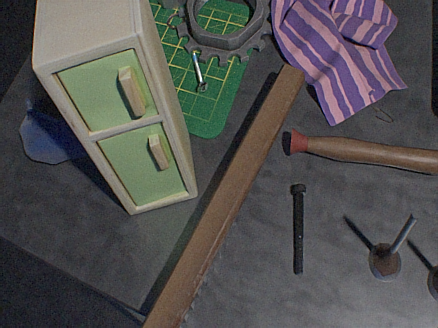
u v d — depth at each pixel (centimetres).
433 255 38.4
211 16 53.9
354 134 44.8
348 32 48.3
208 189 44.1
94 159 34.6
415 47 48.8
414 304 36.8
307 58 48.5
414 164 40.6
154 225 43.1
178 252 41.6
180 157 37.3
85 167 47.0
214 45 50.2
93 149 33.6
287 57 49.0
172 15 54.5
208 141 46.5
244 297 39.0
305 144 43.1
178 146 35.9
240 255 40.7
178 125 36.9
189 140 45.6
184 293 35.9
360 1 51.5
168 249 41.8
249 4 54.6
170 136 34.6
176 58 51.6
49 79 26.7
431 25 49.9
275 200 42.7
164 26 54.1
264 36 52.0
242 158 40.8
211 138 46.4
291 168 44.0
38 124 44.3
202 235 38.0
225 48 50.0
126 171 37.4
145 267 41.3
